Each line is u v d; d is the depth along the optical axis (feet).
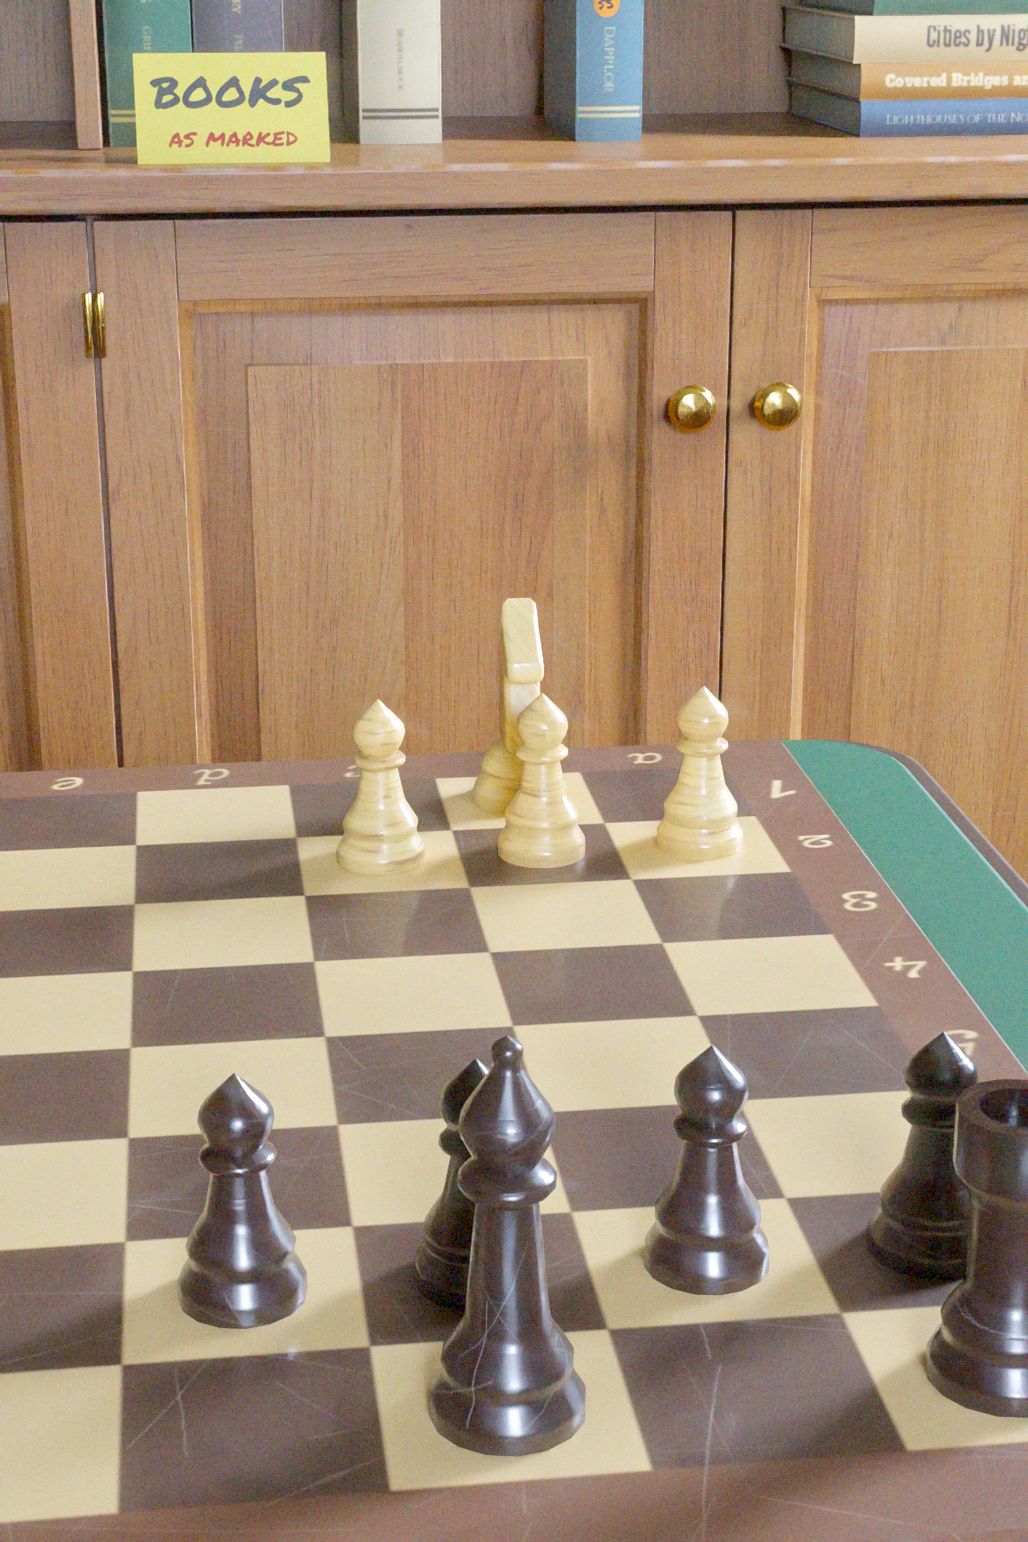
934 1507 1.267
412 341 5.750
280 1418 1.341
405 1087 1.714
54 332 5.625
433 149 5.879
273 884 2.068
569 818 2.106
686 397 5.756
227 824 2.203
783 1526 1.252
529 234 5.689
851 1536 1.244
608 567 5.991
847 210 5.765
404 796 2.271
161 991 1.866
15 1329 1.425
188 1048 1.773
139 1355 1.399
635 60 6.017
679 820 2.120
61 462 5.724
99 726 5.942
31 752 5.958
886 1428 1.331
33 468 5.720
